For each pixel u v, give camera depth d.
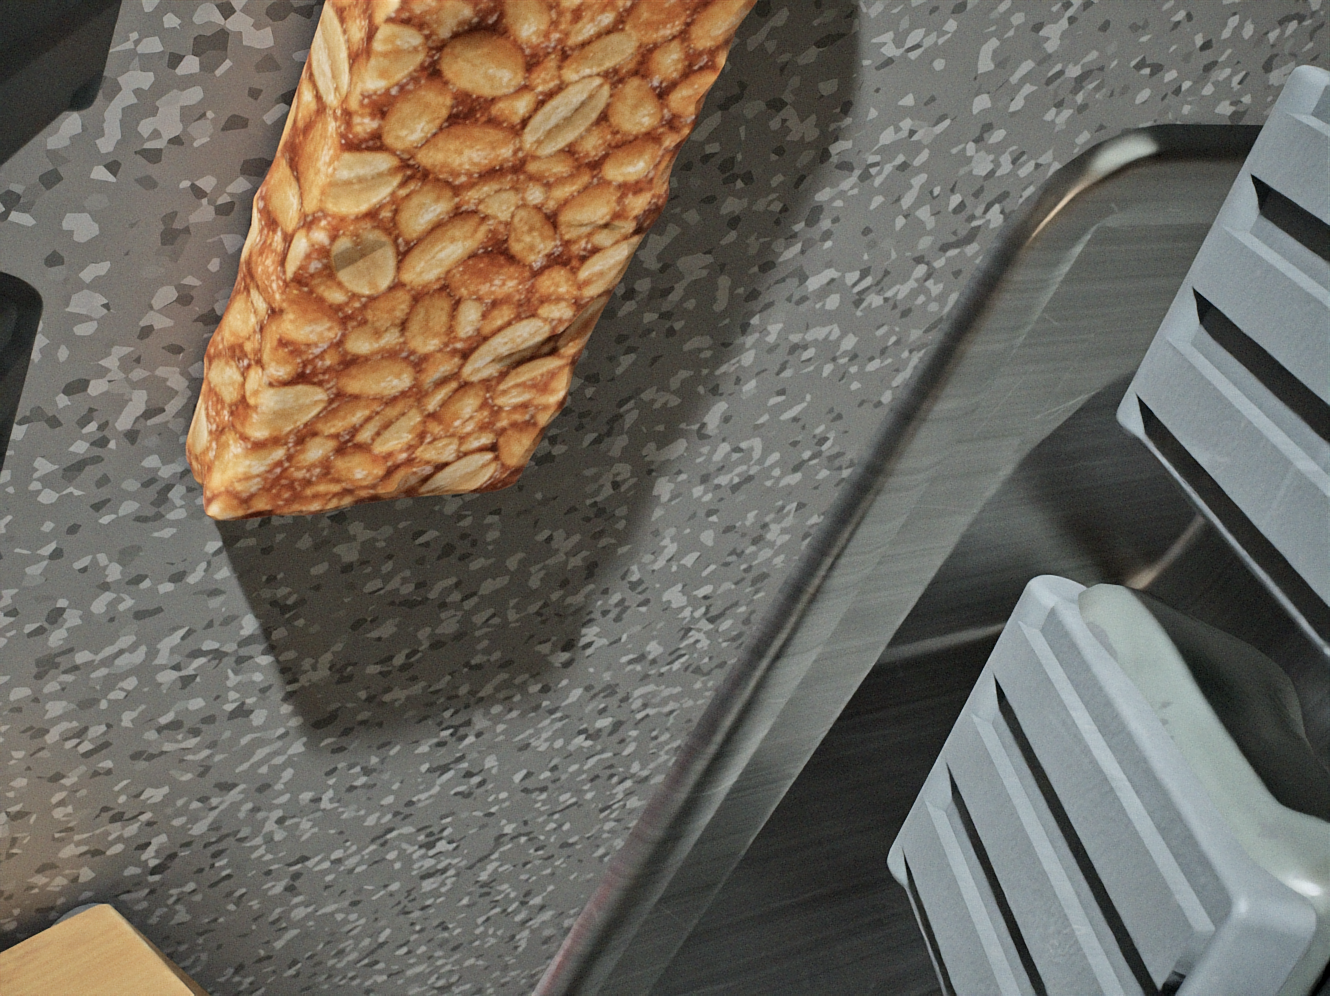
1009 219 0.275
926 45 0.236
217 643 0.256
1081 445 0.732
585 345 0.225
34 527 0.221
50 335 0.200
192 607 0.247
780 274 0.257
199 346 0.212
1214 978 0.070
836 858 0.700
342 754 0.294
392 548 0.260
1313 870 0.071
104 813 0.273
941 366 0.291
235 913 0.315
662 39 0.192
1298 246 0.078
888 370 0.289
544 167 0.197
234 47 0.184
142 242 0.197
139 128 0.185
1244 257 0.081
